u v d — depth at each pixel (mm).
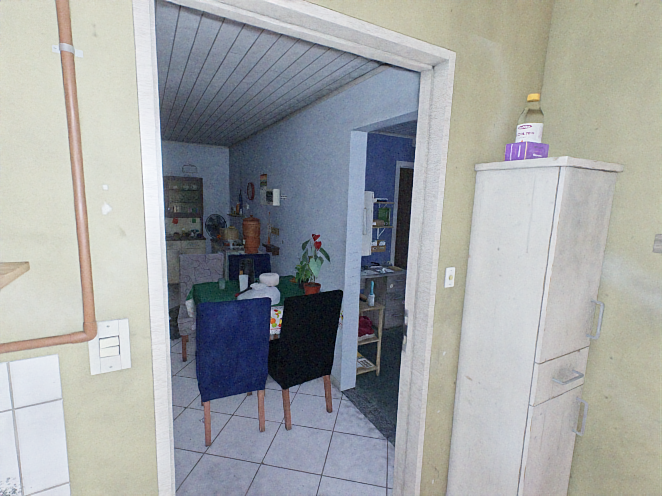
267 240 4394
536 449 1138
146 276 757
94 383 740
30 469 703
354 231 2663
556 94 1298
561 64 1279
